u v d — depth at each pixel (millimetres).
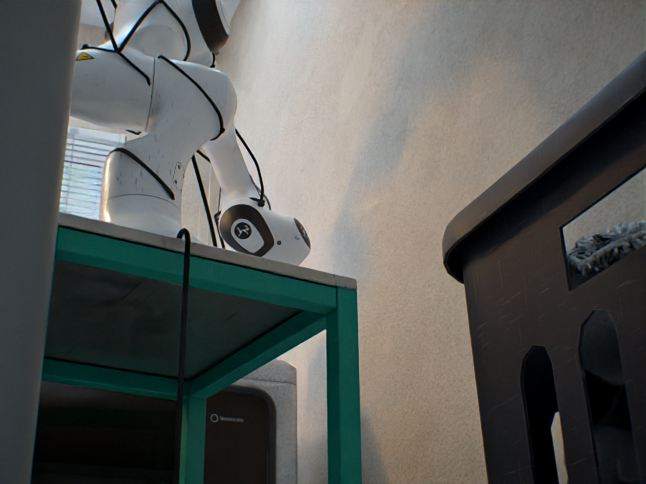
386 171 1905
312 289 1230
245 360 1432
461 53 1678
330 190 2180
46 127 242
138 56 1460
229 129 1912
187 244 1113
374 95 2019
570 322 523
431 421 1589
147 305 1301
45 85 244
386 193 1890
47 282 235
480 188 1549
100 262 1108
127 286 1243
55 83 248
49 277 237
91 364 1513
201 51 1766
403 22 1933
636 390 469
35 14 247
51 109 245
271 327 1379
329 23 2352
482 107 1581
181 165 1427
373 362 1833
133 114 1447
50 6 252
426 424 1603
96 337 1407
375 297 1867
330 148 2219
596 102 506
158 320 1350
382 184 1914
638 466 461
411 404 1663
